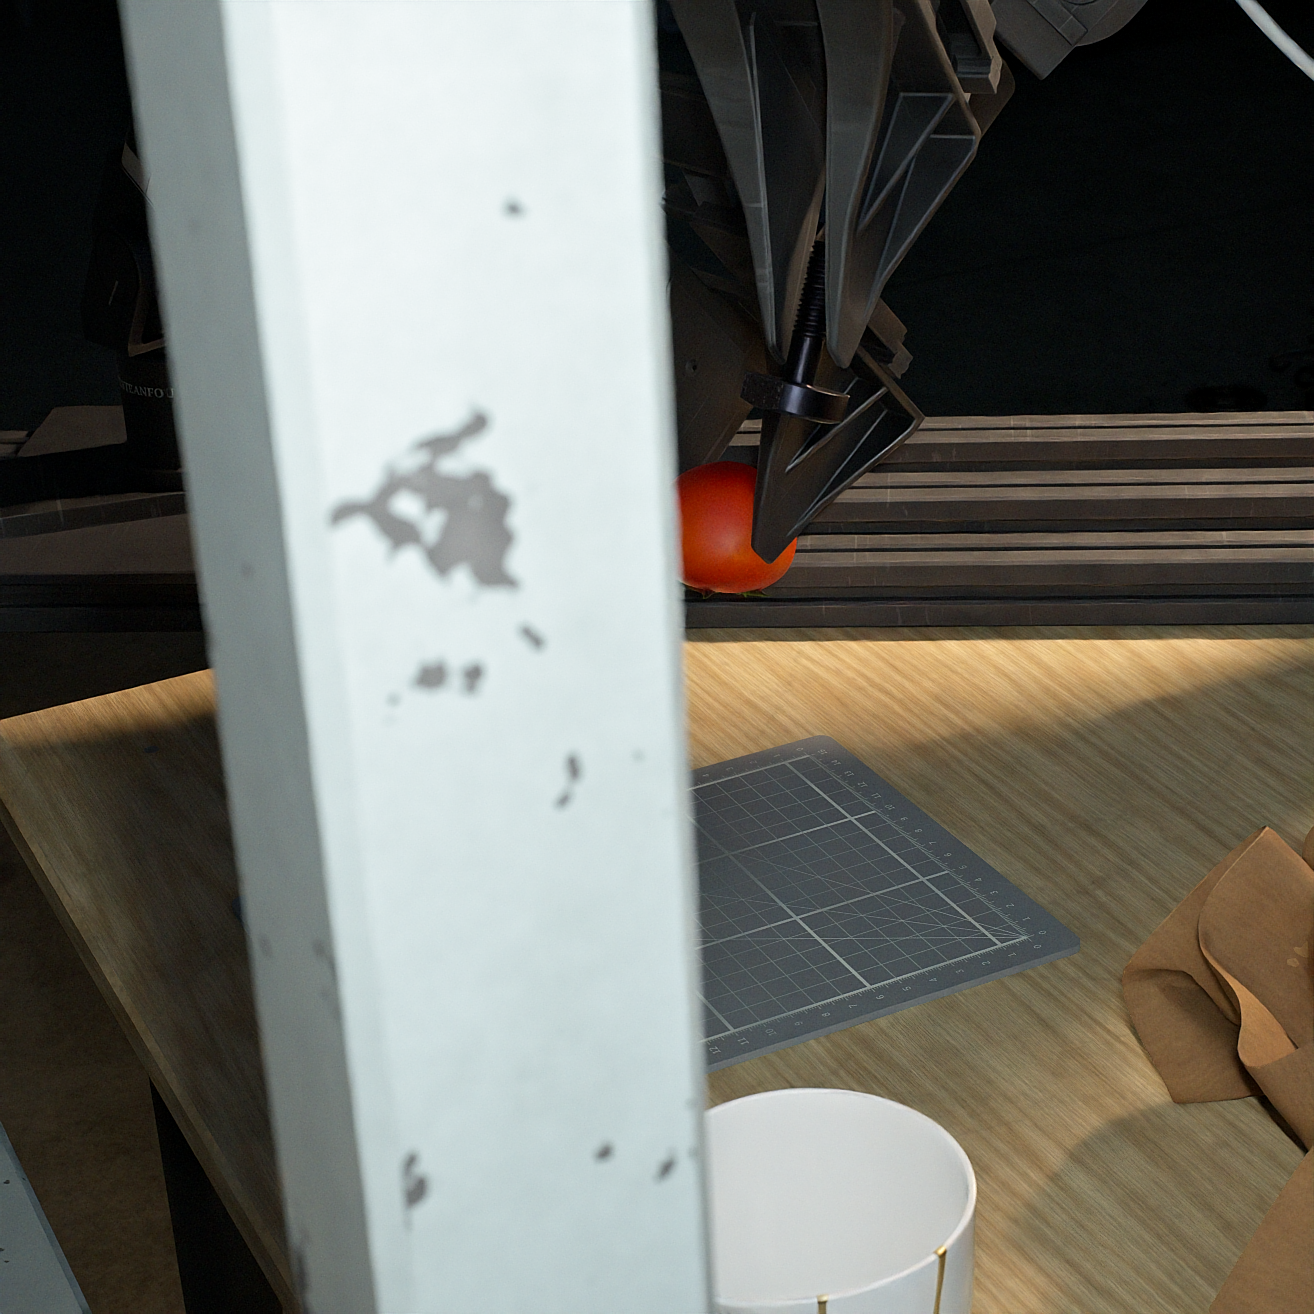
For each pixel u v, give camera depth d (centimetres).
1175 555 112.0
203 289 26.4
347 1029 28.1
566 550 26.7
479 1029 28.4
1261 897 79.1
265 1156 83.4
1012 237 421.2
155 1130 222.3
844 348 76.4
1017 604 113.2
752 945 92.2
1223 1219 78.3
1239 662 109.8
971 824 99.3
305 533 25.6
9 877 260.4
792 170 77.2
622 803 28.2
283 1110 31.7
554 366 25.9
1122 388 361.0
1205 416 125.6
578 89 24.9
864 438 104.9
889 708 107.8
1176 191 438.2
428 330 25.2
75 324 407.1
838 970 90.5
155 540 117.4
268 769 28.5
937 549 114.4
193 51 24.7
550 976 28.6
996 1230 78.4
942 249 417.7
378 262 24.7
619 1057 29.4
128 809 103.6
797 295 78.0
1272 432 123.5
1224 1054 82.2
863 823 99.2
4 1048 234.2
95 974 95.4
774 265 76.2
